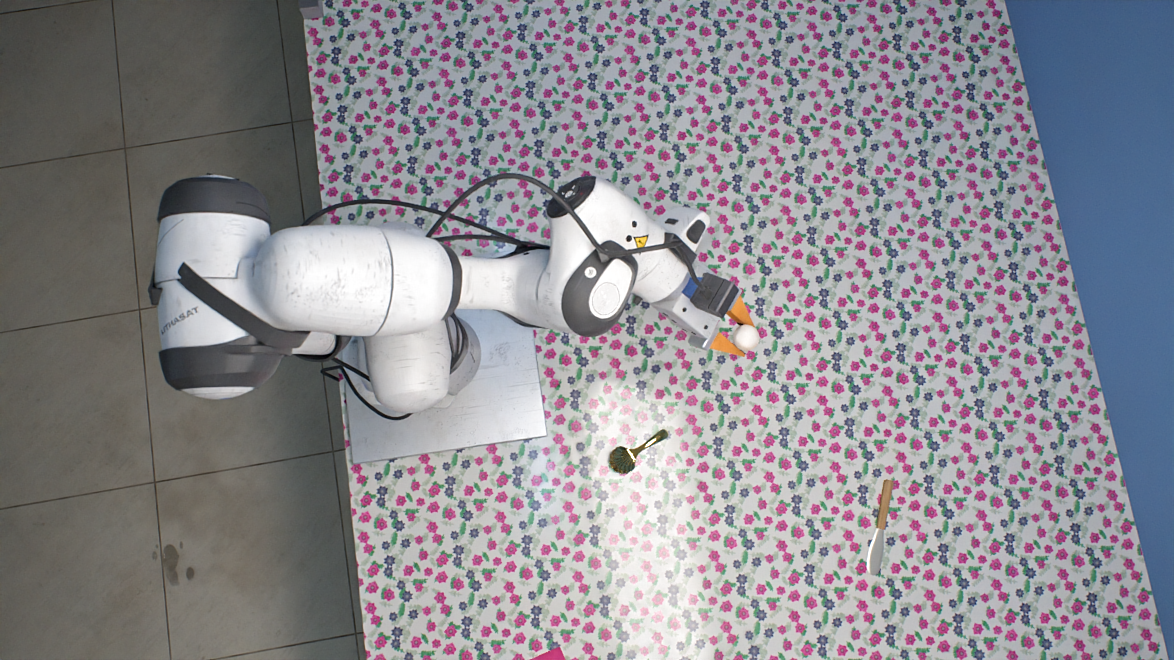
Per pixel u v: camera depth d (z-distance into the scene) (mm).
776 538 1470
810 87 1614
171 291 822
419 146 1582
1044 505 1487
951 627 1449
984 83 1621
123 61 2411
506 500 1474
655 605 1448
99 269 2307
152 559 2180
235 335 821
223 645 2147
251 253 845
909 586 1460
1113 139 1402
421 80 1604
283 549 2189
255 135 2379
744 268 1551
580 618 1443
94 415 2240
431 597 1445
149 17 2435
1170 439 1368
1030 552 1472
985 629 1449
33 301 2290
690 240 1076
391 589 1446
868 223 1570
